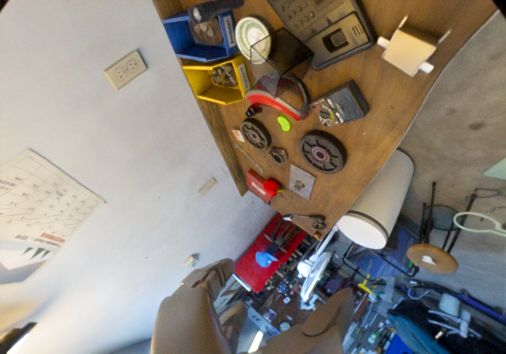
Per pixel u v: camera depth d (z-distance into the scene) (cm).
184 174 75.7
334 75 28.2
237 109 59.2
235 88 50.4
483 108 57.0
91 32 26.9
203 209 101.1
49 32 23.1
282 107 34.9
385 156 32.5
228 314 16.2
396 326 180.6
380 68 21.5
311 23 21.5
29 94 24.8
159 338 6.3
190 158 73.6
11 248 33.1
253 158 80.8
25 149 27.9
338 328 7.1
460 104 61.5
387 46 16.7
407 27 14.7
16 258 34.7
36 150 29.5
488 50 48.0
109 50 31.7
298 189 63.5
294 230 199.5
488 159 66.3
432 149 88.4
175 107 55.9
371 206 93.9
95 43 28.5
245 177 110.4
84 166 41.7
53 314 50.3
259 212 179.8
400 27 14.7
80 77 30.1
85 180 43.7
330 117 33.2
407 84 20.0
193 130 67.0
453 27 13.0
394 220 92.3
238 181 110.2
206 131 72.4
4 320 39.8
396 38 15.2
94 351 82.1
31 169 30.0
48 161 32.5
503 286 106.9
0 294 36.0
